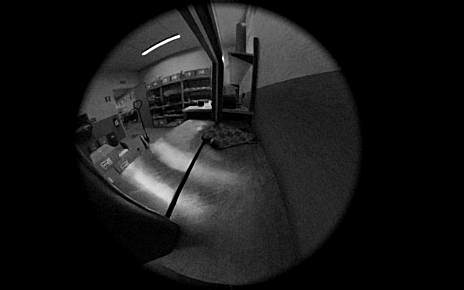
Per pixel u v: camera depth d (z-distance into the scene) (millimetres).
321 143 107
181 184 215
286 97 242
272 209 139
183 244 78
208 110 794
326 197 65
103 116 1057
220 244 86
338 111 54
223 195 185
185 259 54
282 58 183
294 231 101
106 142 1209
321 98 89
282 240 71
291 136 234
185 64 1799
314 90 103
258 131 615
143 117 2749
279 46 162
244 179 227
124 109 4276
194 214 139
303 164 164
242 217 135
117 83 1158
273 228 100
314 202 90
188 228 110
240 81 1572
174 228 86
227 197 180
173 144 381
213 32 131
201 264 50
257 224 116
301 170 168
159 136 2210
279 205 144
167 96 2514
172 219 119
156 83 1866
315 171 116
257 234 97
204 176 235
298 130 196
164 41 798
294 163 206
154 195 158
